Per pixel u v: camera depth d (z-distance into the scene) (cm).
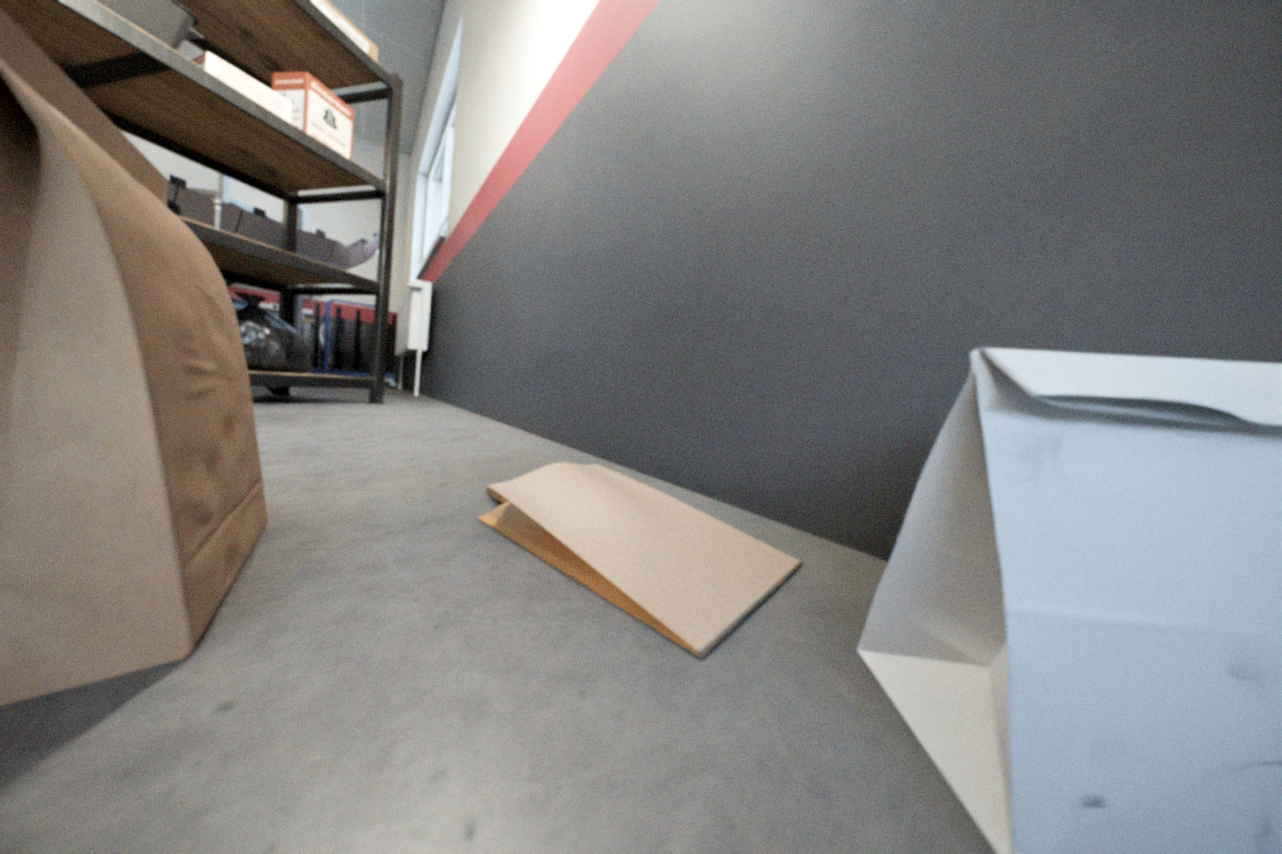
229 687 14.9
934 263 29.9
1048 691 11.2
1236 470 12.5
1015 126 26.5
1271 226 18.8
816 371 37.2
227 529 21.2
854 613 23.3
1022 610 11.6
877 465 32.5
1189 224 20.7
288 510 33.9
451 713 14.4
